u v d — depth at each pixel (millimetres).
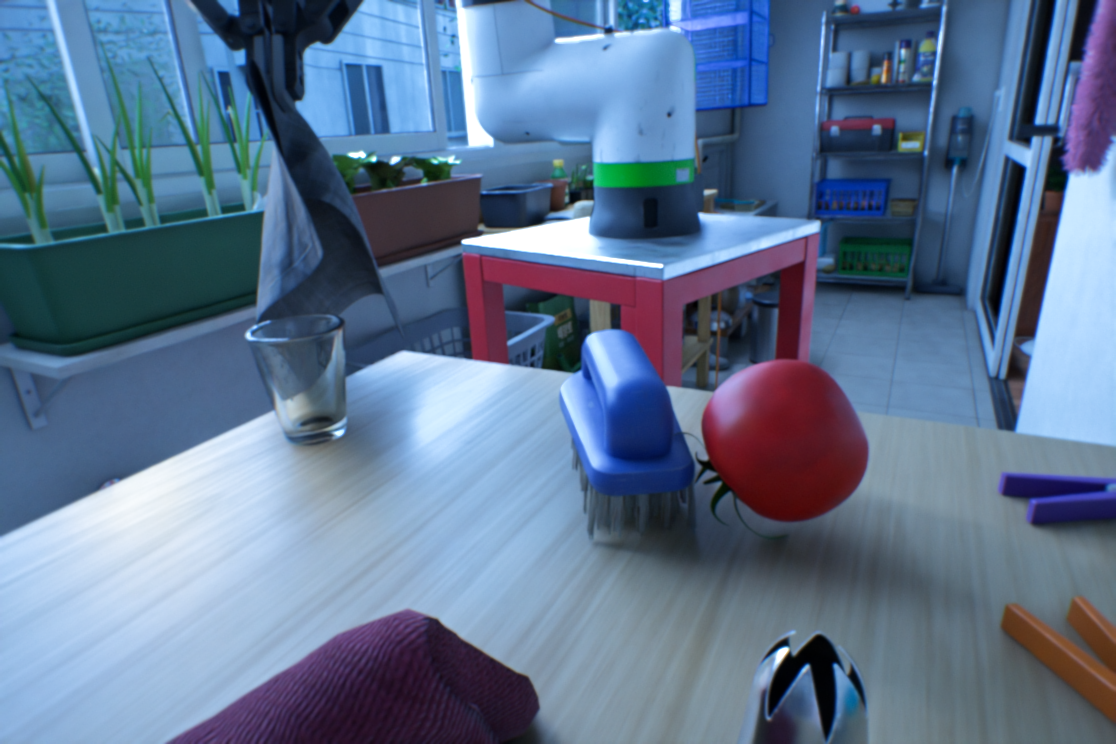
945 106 3885
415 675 129
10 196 976
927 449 325
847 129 3826
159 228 961
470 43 868
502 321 962
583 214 1698
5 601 247
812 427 227
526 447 349
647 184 850
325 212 448
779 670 152
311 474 332
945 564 242
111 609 240
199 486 325
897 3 3533
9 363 917
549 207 2098
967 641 206
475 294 937
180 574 259
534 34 854
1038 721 178
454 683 152
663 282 707
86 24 1040
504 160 2103
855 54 3879
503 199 1819
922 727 178
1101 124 1152
